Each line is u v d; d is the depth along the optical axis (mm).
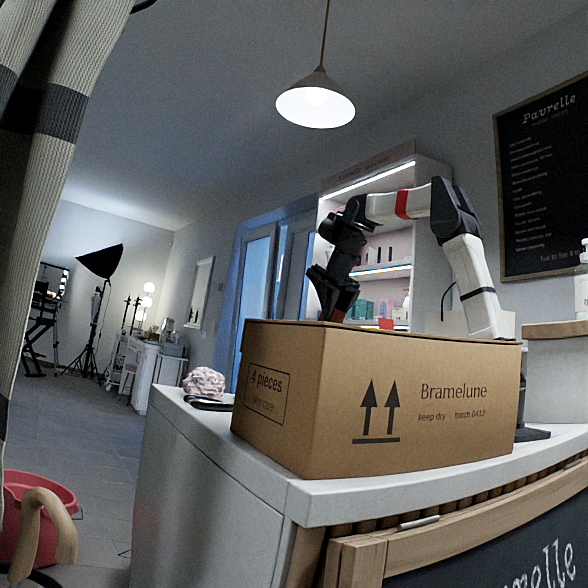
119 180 5056
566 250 1505
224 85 2829
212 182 4608
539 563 310
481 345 457
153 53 2601
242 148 3698
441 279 1929
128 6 472
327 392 363
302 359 401
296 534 288
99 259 5819
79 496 1635
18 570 248
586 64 1674
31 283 347
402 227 2368
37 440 2308
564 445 449
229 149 3755
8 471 1112
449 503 351
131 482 2110
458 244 757
